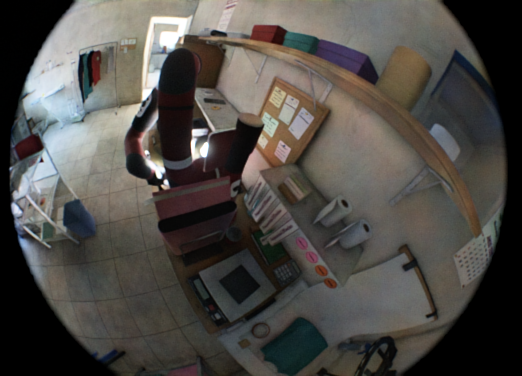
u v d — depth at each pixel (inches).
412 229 10.92
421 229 9.77
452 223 5.72
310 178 24.02
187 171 17.28
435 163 4.93
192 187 15.21
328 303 21.11
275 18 20.66
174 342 19.16
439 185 7.92
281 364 10.58
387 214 14.12
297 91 21.92
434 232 8.00
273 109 27.39
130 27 44.78
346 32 12.44
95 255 25.39
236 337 14.76
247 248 27.08
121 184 50.97
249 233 31.42
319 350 12.34
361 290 15.87
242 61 32.53
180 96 11.52
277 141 28.25
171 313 27.50
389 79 6.48
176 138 13.69
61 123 41.35
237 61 34.25
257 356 12.02
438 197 8.01
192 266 21.87
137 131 17.21
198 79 40.72
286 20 19.03
